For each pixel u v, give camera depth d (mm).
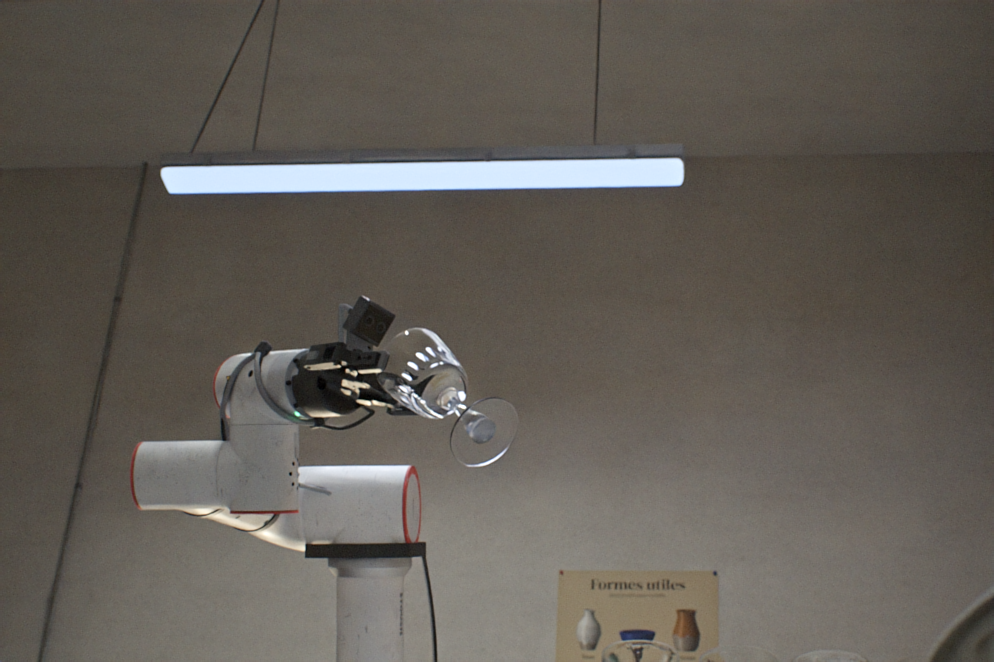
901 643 4295
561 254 5011
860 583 4389
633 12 4645
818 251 4926
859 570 4407
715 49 4749
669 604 4411
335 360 1857
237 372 2026
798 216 4996
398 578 2396
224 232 5179
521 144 5148
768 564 4441
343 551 2371
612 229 5039
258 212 5205
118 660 4488
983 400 4624
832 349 4753
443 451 4712
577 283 4953
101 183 5326
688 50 4759
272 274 5080
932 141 5025
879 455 4571
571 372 4801
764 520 4507
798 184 5055
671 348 4808
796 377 4719
